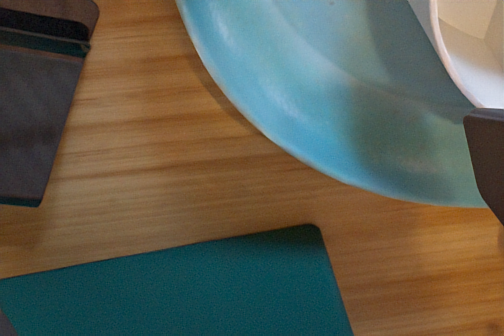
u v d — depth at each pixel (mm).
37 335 316
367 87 316
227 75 271
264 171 336
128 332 317
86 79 296
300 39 298
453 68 256
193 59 301
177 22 292
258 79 285
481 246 387
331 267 341
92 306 325
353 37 304
